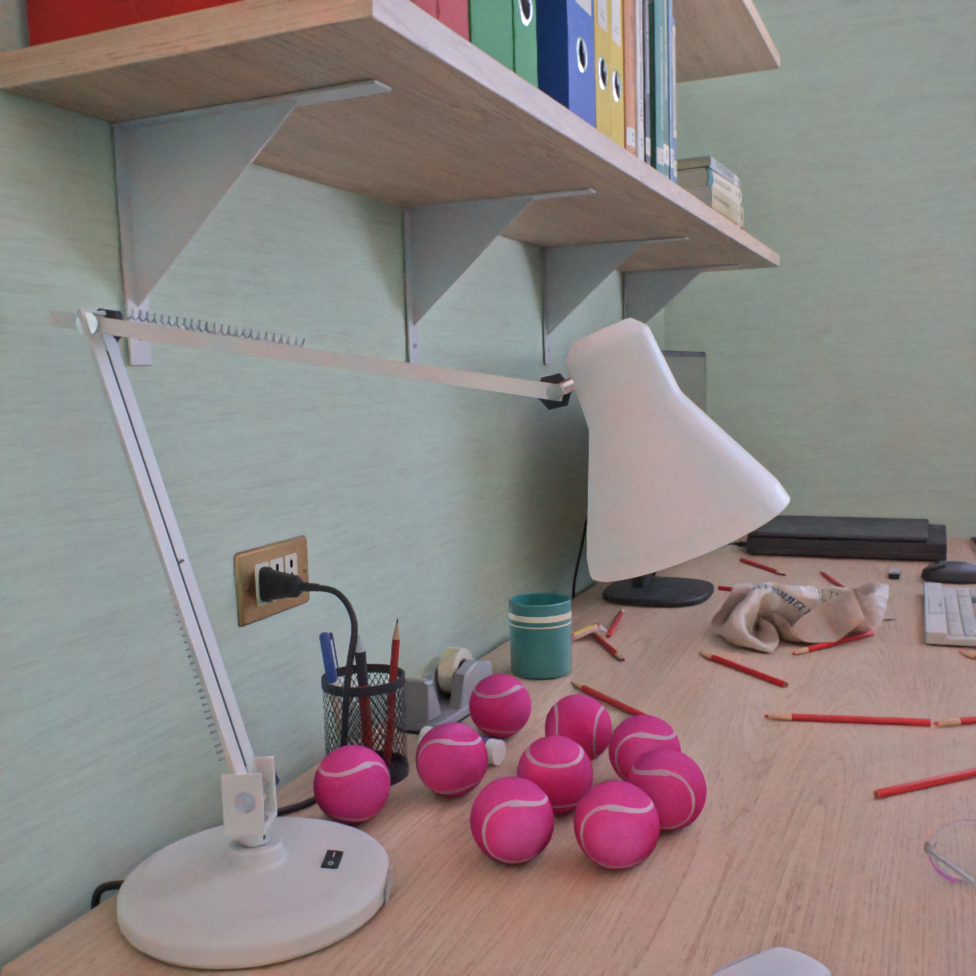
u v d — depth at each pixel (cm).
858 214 227.9
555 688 126.2
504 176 108.1
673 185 127.5
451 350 139.4
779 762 100.3
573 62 93.7
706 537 64.6
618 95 107.4
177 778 90.1
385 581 123.7
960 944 67.9
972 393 222.8
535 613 128.6
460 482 142.8
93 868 81.2
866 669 130.1
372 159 97.8
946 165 219.8
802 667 131.8
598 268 167.5
